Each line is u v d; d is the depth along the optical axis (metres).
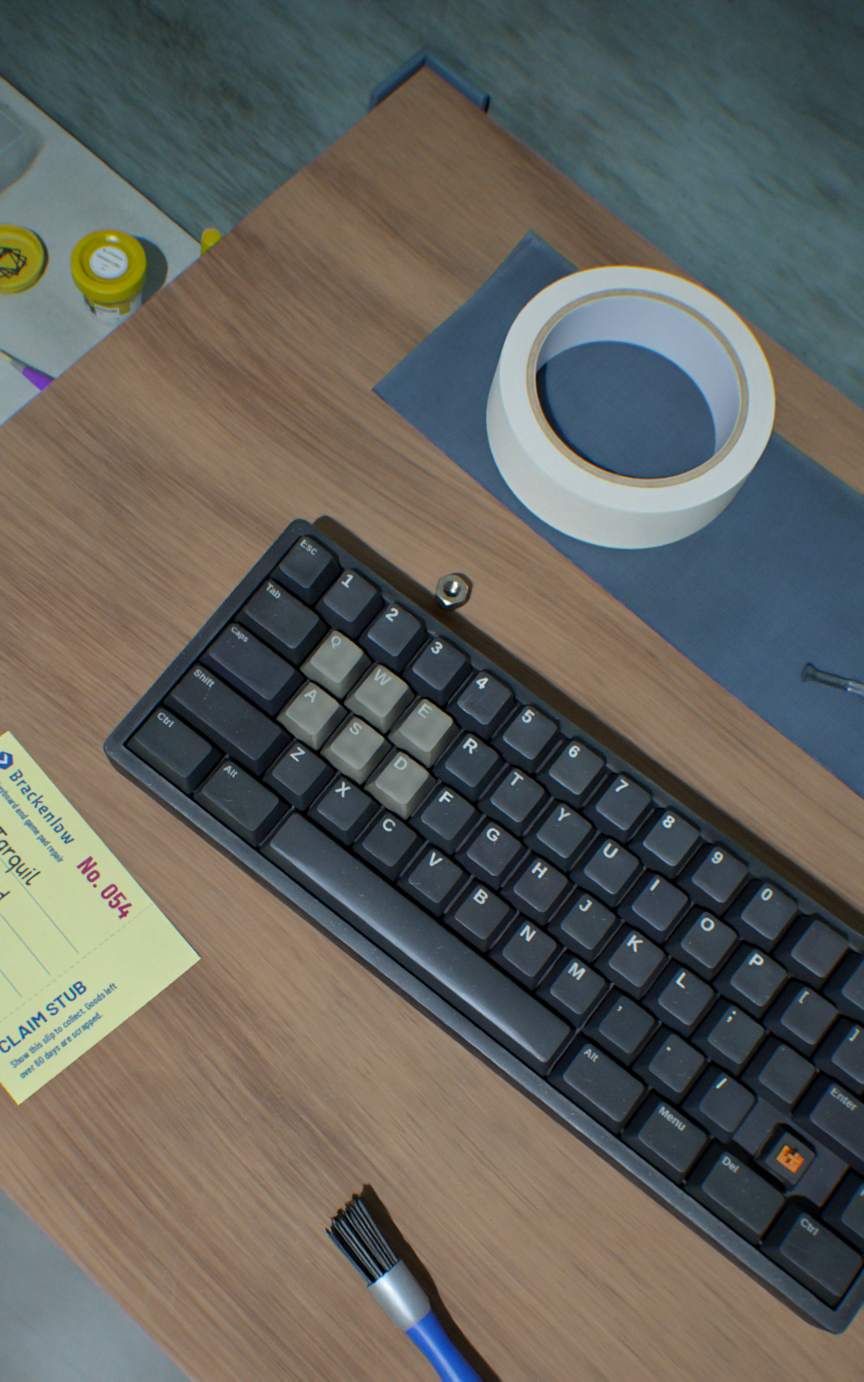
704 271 0.549
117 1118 0.432
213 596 0.487
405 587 0.494
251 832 0.435
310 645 0.453
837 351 0.531
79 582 0.484
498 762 0.442
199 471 0.501
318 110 0.644
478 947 0.433
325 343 0.521
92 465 0.498
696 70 0.485
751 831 0.478
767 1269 0.415
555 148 0.558
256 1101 0.437
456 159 0.550
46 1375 1.309
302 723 0.443
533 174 0.551
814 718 0.491
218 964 0.449
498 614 0.494
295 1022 0.445
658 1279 0.432
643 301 0.506
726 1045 0.423
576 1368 0.422
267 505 0.499
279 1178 0.431
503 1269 0.429
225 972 0.448
